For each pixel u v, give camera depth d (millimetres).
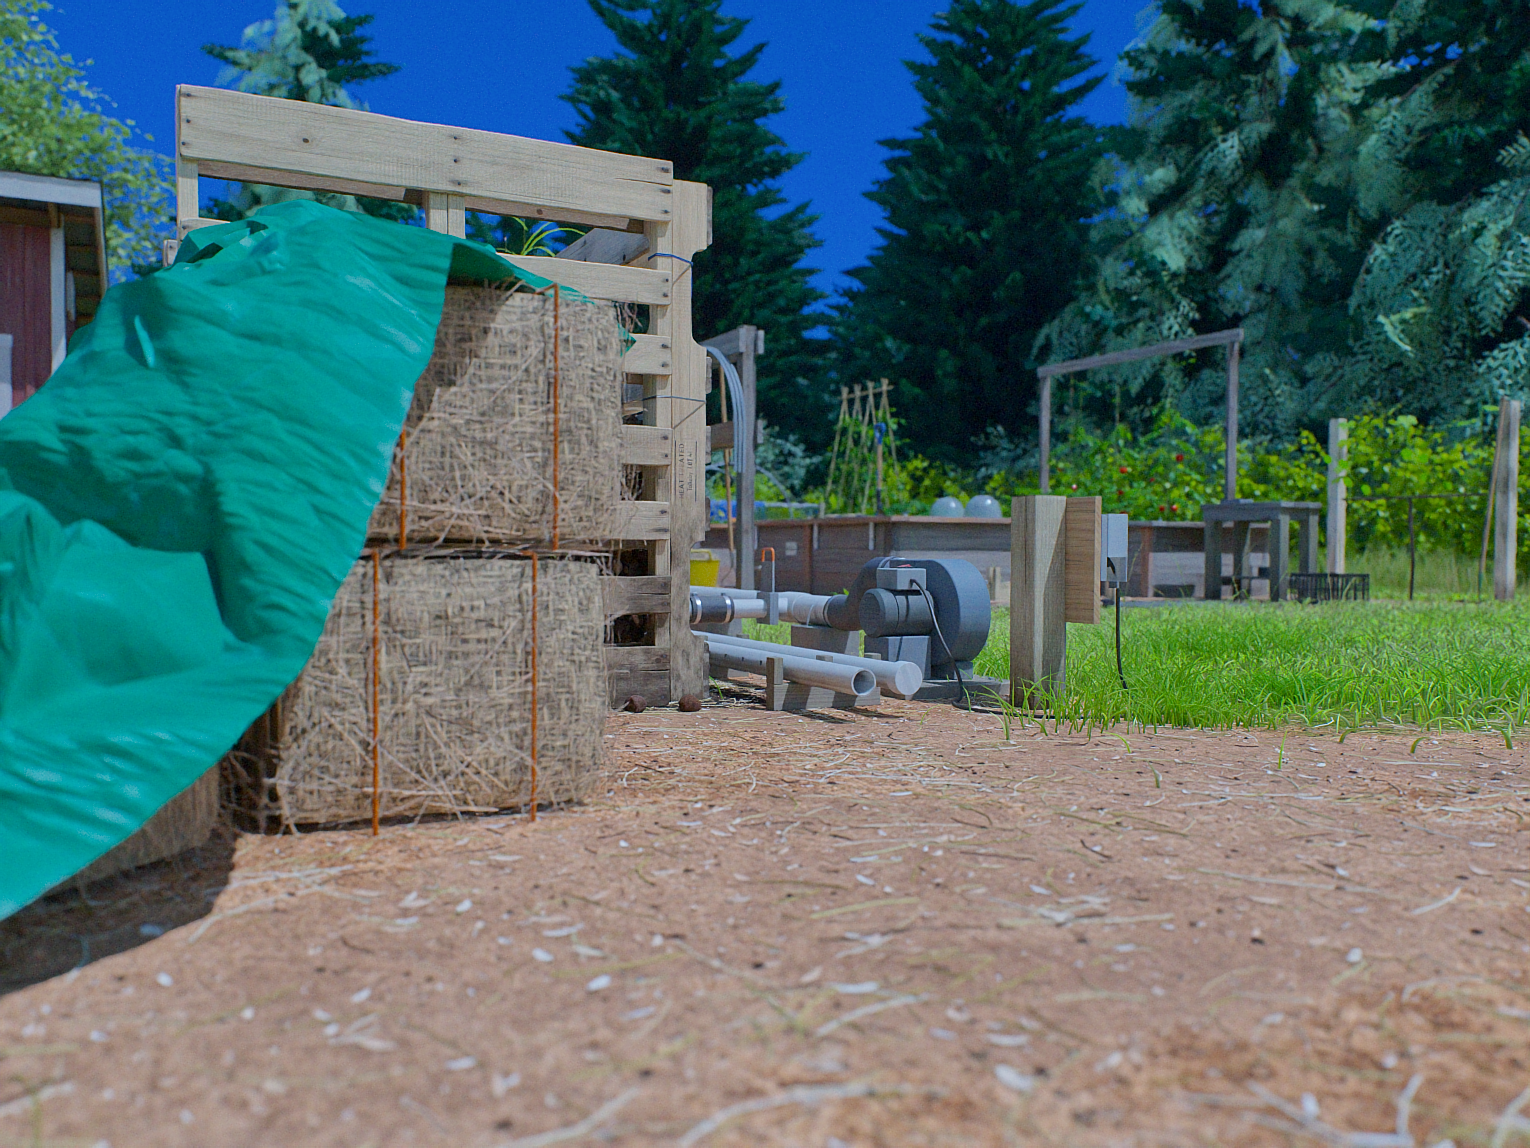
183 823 1402
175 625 1182
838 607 3691
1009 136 22616
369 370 1361
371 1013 971
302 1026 945
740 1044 916
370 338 1384
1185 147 18960
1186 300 17898
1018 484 20429
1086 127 23403
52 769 1027
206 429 1323
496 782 1650
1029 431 21485
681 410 2928
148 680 1157
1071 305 20150
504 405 1654
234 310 1369
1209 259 19377
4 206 10306
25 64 26811
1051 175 21951
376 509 1583
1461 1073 879
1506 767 2131
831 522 9204
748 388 7811
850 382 24680
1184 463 15880
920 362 22228
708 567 7763
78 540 1202
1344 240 17133
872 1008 988
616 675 2802
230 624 1231
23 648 1059
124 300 1398
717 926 1200
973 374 21402
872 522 8810
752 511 7847
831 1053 900
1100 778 1988
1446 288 14432
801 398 24572
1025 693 2828
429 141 2587
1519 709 2660
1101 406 18175
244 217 23830
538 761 1680
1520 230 13541
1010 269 21630
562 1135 774
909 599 3183
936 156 22645
